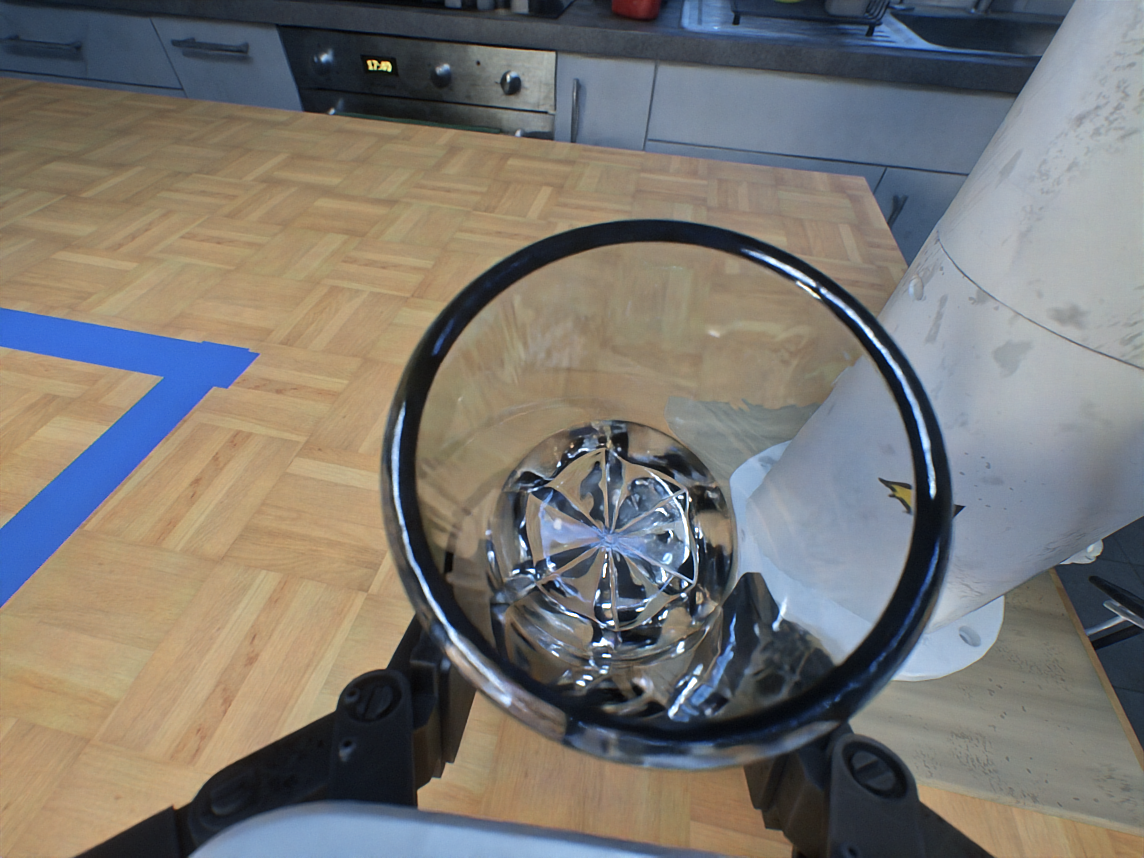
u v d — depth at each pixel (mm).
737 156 1047
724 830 181
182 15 1045
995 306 122
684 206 516
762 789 95
